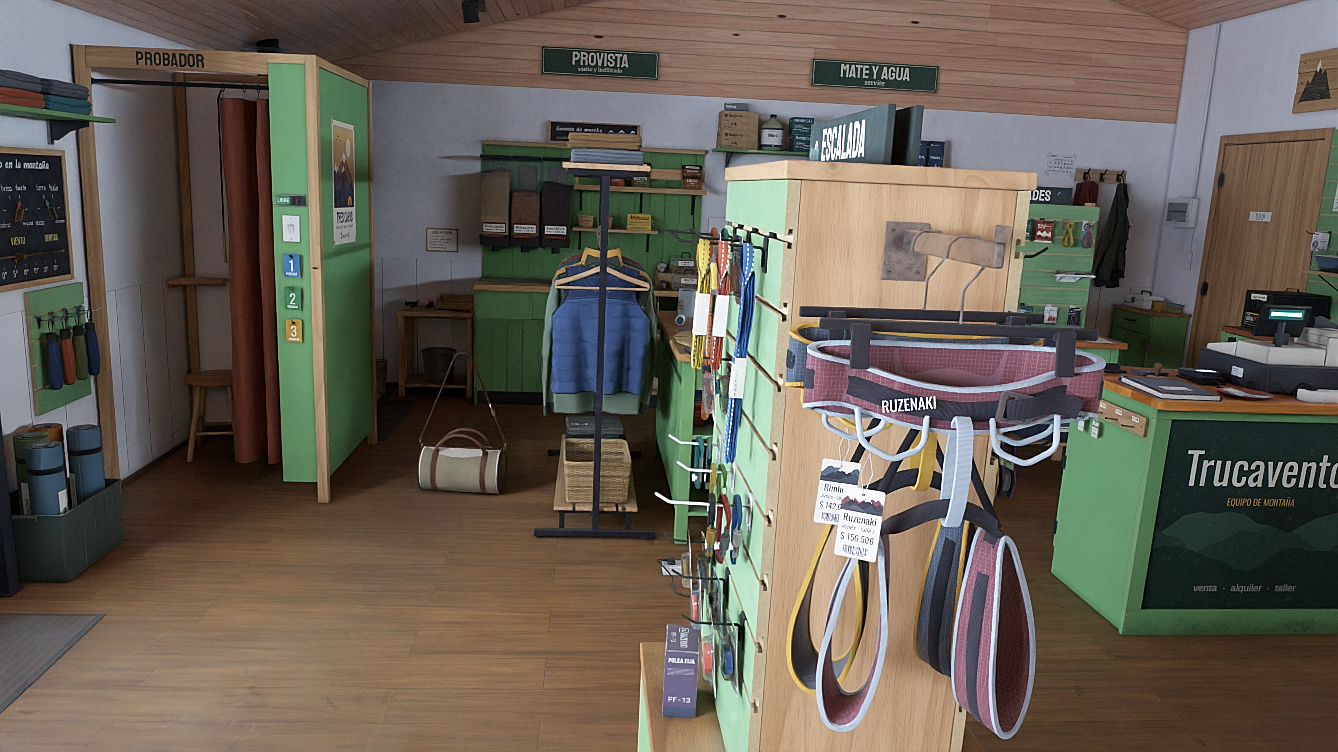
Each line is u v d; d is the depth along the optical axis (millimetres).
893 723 1412
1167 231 7003
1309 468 3310
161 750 2454
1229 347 3575
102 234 4233
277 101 4015
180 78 4883
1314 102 5536
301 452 4341
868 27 6622
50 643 2966
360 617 3263
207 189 5023
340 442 4640
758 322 1417
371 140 5037
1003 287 1283
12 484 3605
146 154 4631
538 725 2661
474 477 4532
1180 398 3202
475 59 6477
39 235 3715
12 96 3178
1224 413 3229
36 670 2800
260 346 4428
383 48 6391
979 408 1054
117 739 2491
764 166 1370
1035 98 6811
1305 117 5637
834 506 1175
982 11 6655
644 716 1864
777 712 1394
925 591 1256
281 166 4072
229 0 4377
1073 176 6951
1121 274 6997
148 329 4714
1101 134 6900
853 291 1269
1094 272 7053
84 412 4124
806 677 1271
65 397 3931
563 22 6469
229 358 5218
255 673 2862
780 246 1268
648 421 6204
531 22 6453
